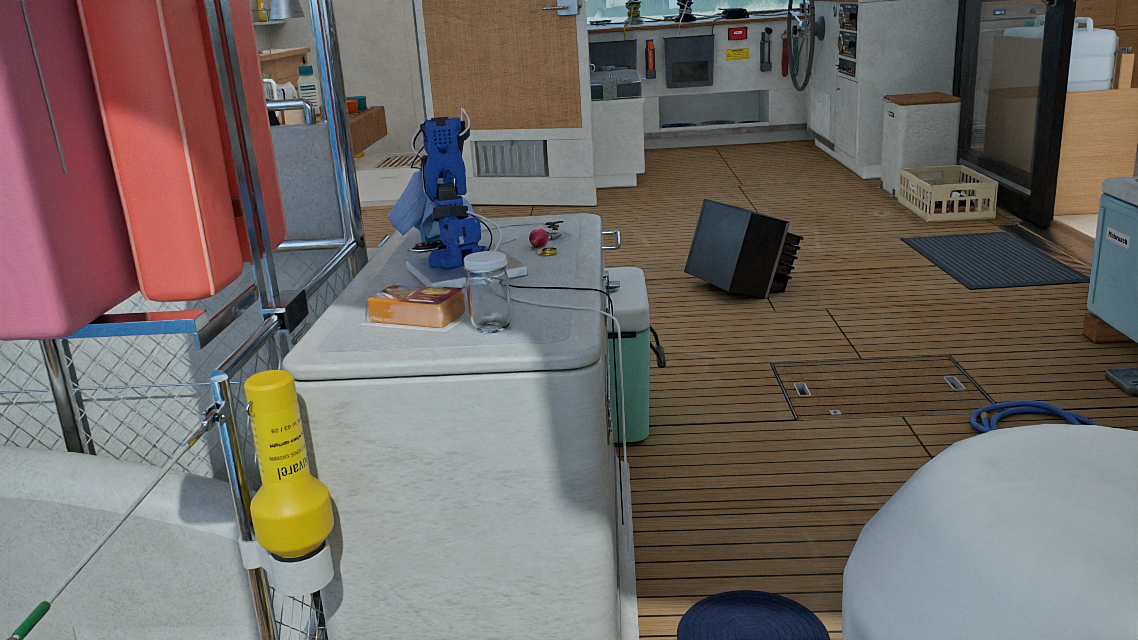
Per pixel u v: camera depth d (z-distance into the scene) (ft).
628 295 7.555
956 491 0.456
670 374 8.976
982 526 0.426
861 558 0.492
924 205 13.828
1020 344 9.109
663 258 12.865
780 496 6.716
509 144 16.337
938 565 0.430
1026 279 10.917
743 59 20.882
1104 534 0.410
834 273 11.695
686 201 16.204
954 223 13.612
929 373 8.616
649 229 14.479
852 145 16.980
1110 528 0.413
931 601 0.426
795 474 7.001
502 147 17.109
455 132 5.205
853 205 15.099
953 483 0.463
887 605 0.449
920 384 8.400
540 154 16.343
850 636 0.475
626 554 6.124
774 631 5.300
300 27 22.818
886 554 0.468
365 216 16.780
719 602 5.589
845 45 17.084
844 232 13.540
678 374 8.963
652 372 9.052
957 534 0.431
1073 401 7.854
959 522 0.436
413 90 23.184
